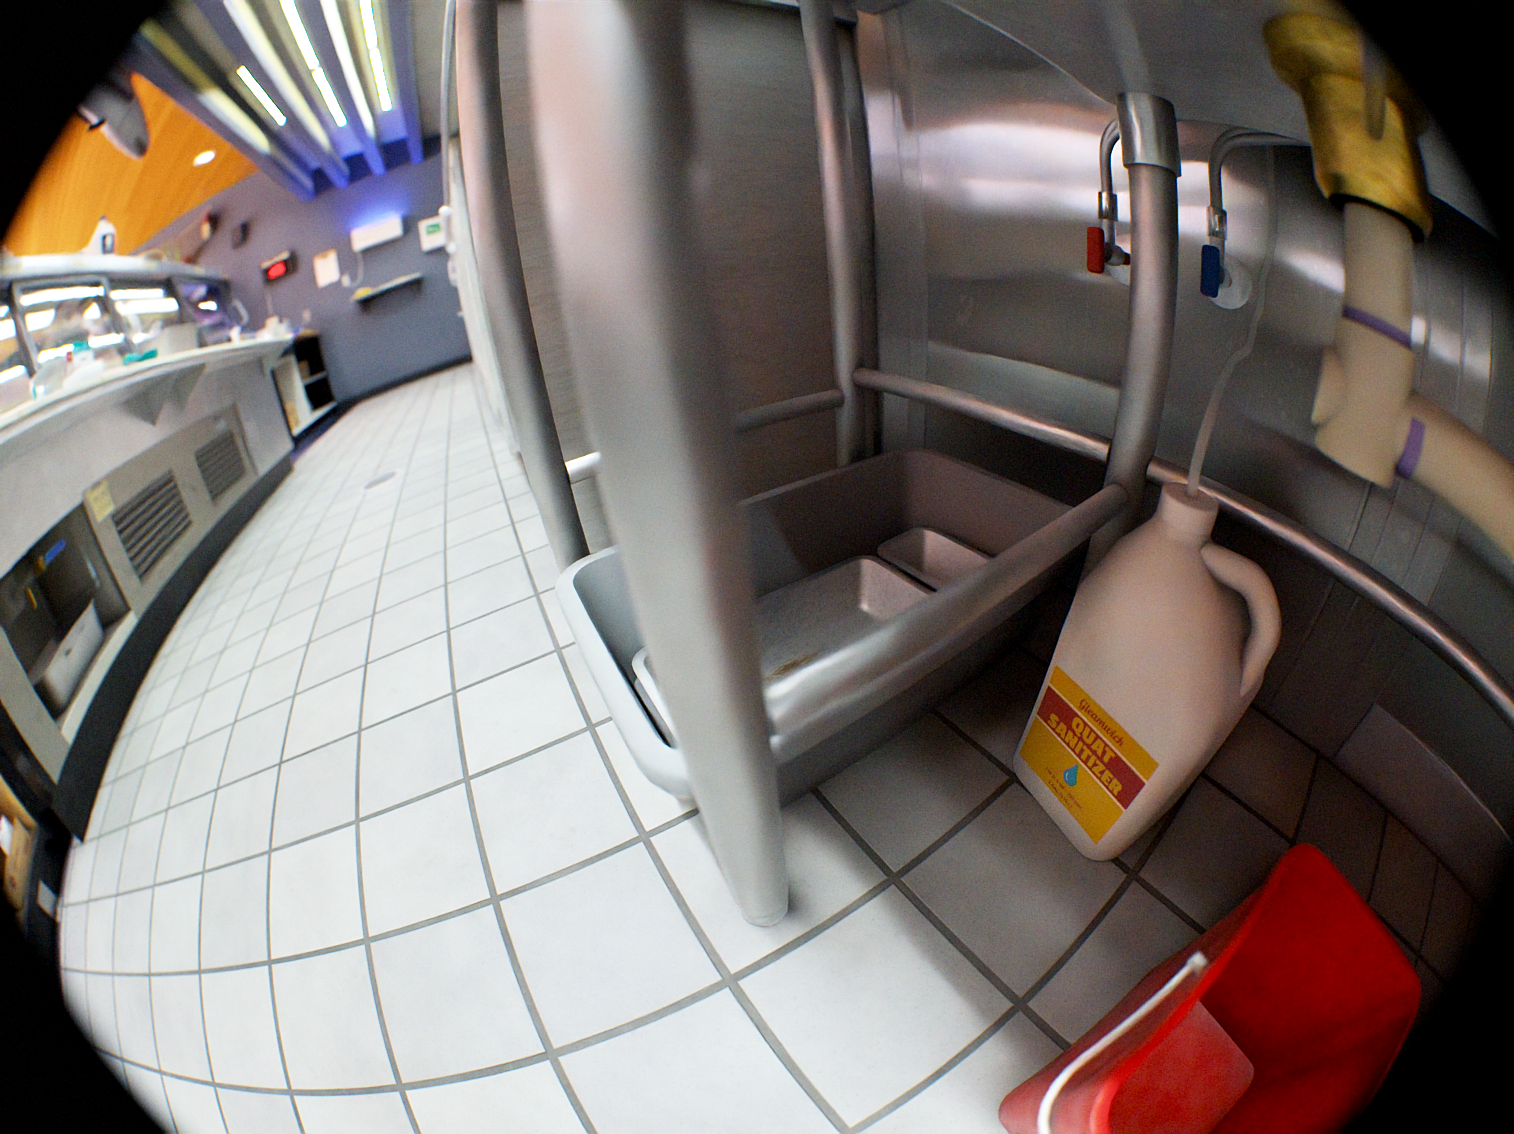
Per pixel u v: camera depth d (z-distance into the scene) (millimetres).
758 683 188
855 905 341
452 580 820
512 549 891
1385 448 90
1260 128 126
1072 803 337
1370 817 204
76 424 349
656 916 345
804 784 416
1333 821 235
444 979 276
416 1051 211
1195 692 225
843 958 304
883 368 810
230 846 331
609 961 310
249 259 2578
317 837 377
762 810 226
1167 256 242
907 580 583
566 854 395
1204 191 268
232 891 281
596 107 77
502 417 1009
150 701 530
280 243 2727
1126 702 275
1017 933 292
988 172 478
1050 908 302
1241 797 317
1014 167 444
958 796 412
